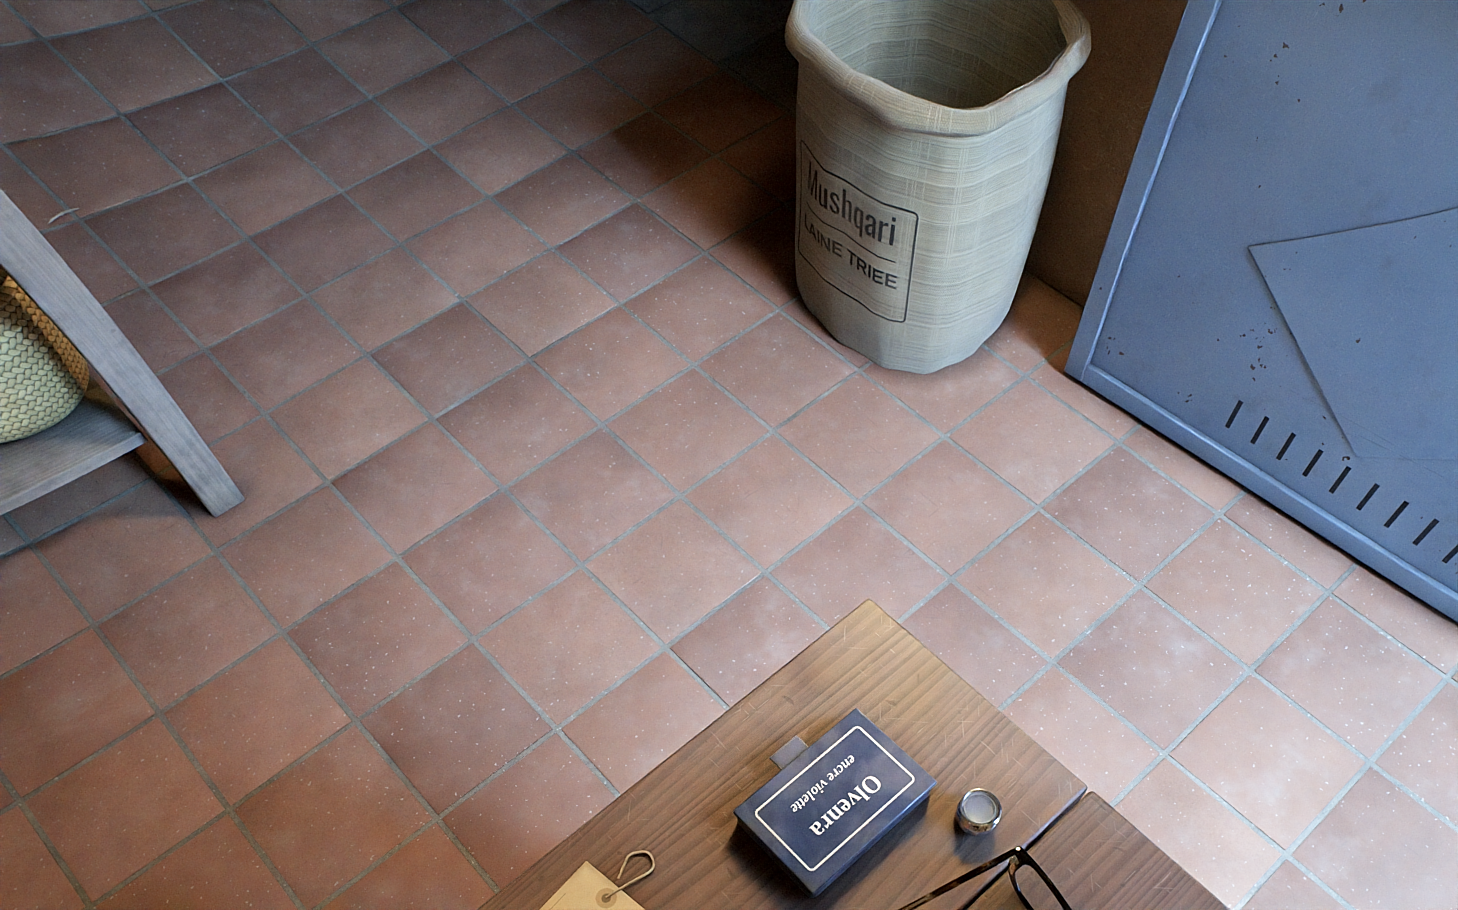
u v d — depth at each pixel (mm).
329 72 2293
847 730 636
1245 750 1539
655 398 1861
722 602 1663
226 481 1704
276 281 2002
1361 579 1679
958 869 614
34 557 1702
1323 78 1289
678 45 2352
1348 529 1660
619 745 1544
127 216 2075
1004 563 1695
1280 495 1708
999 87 1705
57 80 2226
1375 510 1609
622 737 1550
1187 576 1682
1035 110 1499
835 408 1849
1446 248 1306
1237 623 1641
